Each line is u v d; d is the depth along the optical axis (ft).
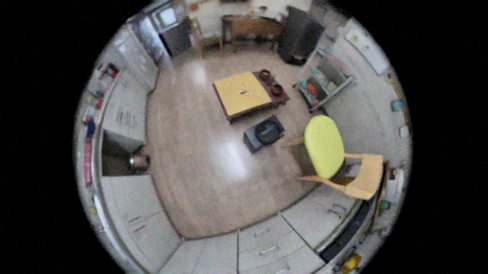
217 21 2.384
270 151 3.233
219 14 1.851
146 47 1.828
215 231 2.678
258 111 3.461
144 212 1.536
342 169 3.149
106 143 1.023
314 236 1.059
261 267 0.870
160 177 2.911
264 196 2.980
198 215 2.765
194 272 0.756
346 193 0.944
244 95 2.600
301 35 1.887
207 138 3.232
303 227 1.505
